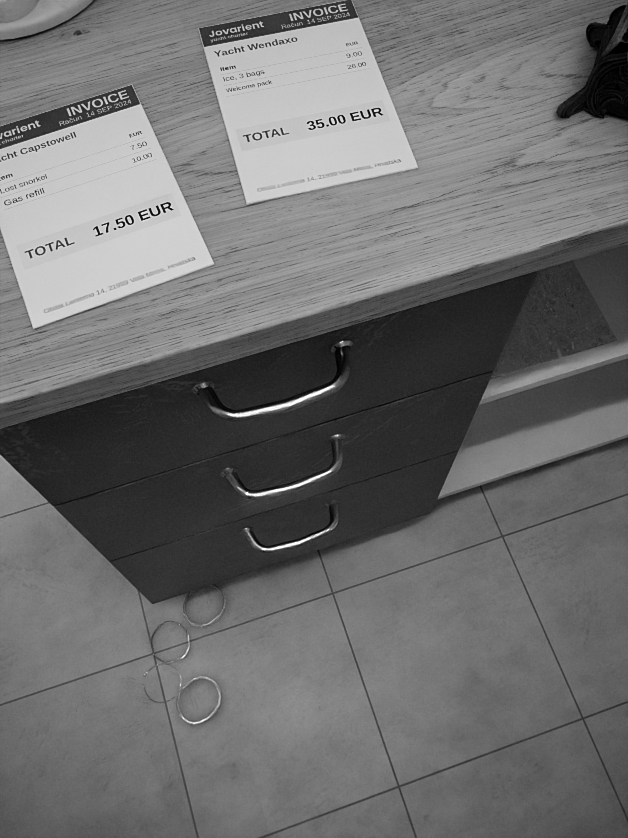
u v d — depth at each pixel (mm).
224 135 684
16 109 699
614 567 1432
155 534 1002
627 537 1454
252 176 663
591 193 655
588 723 1325
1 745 1321
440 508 1480
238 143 678
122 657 1376
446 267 627
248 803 1281
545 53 720
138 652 1380
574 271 1120
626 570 1429
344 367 692
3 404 585
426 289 636
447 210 649
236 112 692
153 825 1270
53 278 624
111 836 1264
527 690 1347
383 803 1279
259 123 687
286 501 1054
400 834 1261
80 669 1369
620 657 1368
